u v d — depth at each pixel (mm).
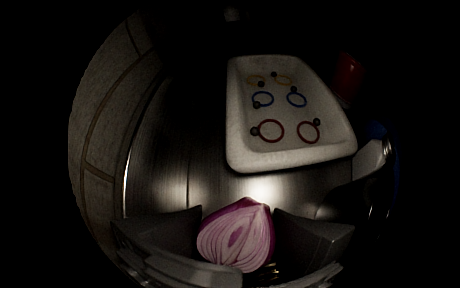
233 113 130
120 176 56
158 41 146
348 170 117
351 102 134
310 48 307
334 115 122
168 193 106
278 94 189
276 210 91
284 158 101
